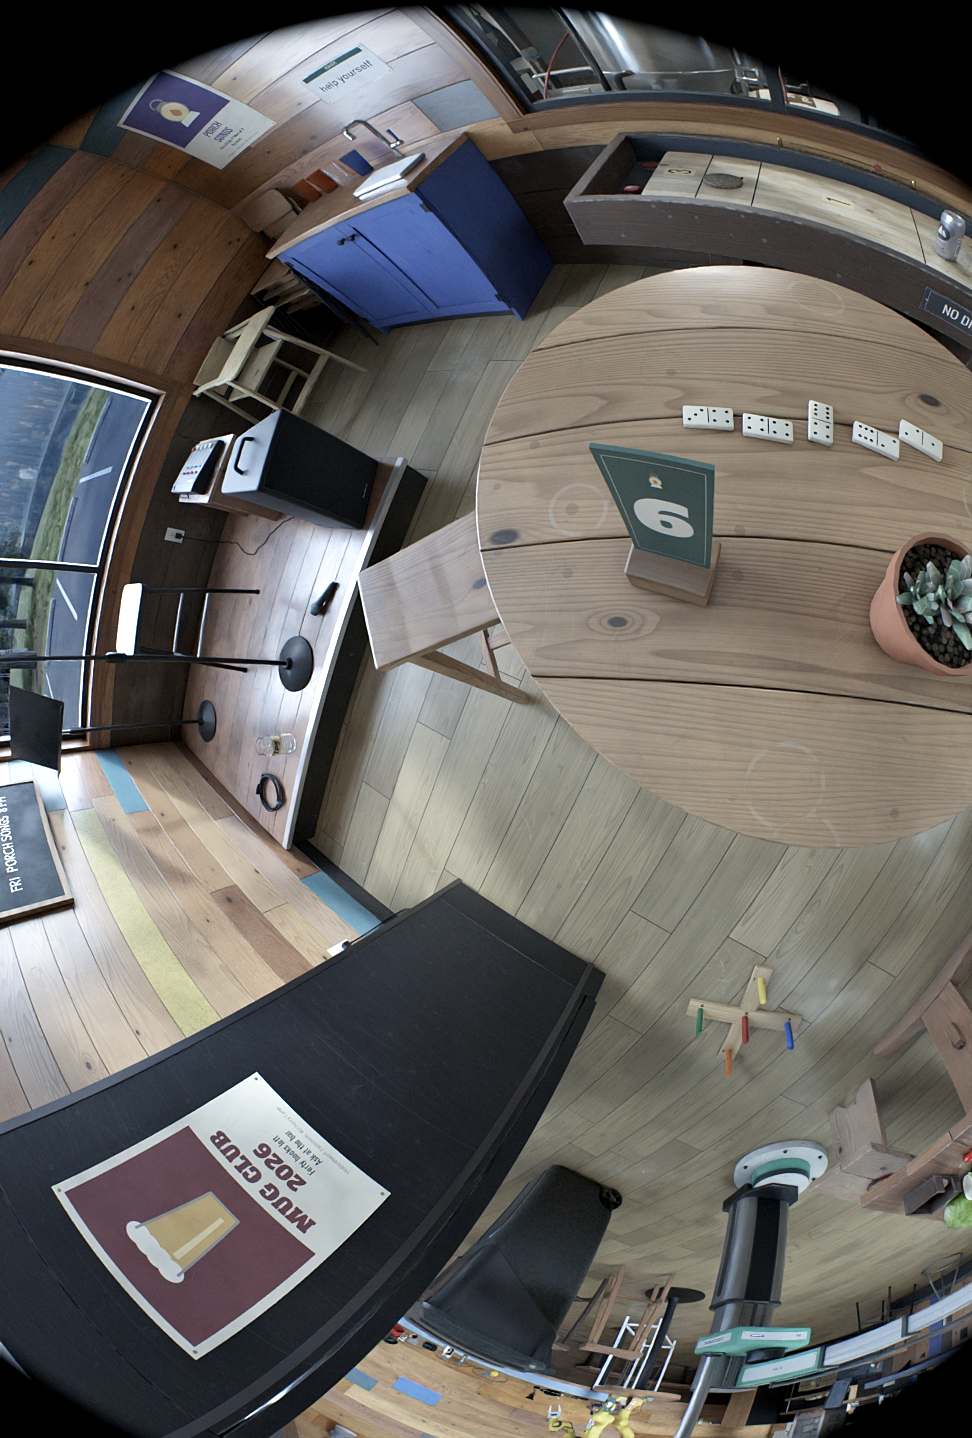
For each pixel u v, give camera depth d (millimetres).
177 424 1456
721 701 320
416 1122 725
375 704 1848
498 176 574
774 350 222
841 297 151
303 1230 411
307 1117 645
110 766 1919
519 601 394
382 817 1903
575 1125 1608
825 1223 887
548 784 1511
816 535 255
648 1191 1435
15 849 1083
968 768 206
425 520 1623
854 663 258
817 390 215
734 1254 755
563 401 339
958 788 213
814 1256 853
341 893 1924
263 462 1064
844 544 245
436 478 1574
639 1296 1479
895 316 123
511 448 374
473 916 1517
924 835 877
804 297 177
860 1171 590
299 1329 216
